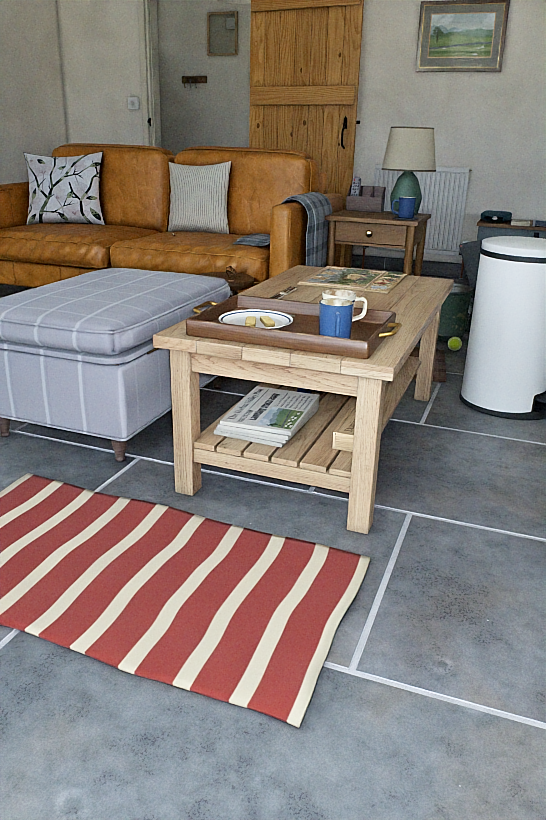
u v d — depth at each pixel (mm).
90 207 3808
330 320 1534
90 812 947
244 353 1554
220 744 1063
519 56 4209
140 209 3844
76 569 1475
